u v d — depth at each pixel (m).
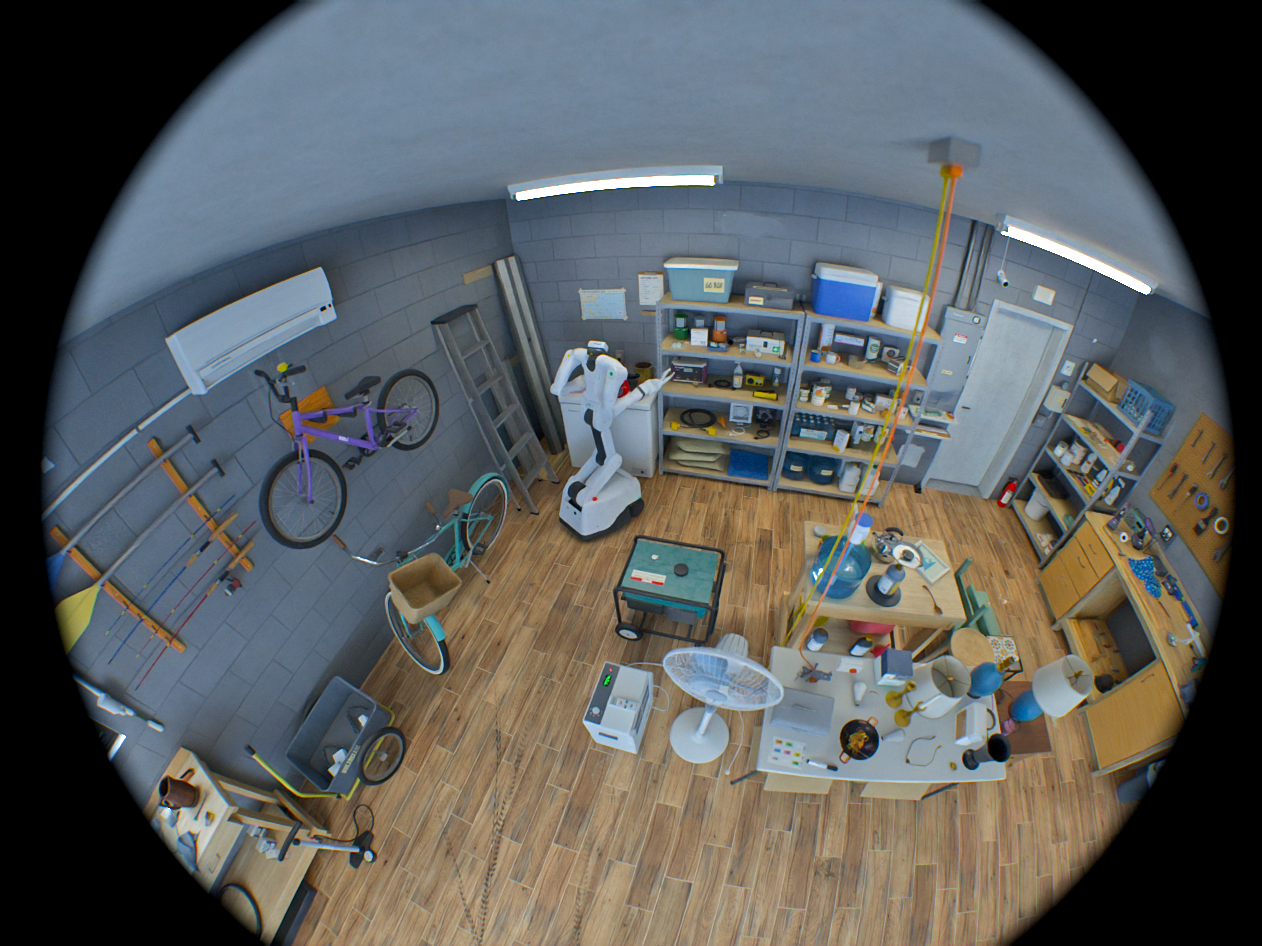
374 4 0.116
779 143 0.840
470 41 0.219
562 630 2.549
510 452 3.172
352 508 2.053
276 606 1.537
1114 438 1.914
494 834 1.502
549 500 3.597
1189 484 1.102
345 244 1.590
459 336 2.755
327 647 1.875
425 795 1.629
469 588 2.832
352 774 1.462
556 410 4.005
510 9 0.177
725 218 2.528
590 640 2.485
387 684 2.168
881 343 2.767
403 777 1.693
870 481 3.194
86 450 0.577
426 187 1.169
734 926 1.106
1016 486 3.047
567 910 1.203
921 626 1.600
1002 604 2.308
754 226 2.507
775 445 3.227
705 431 3.426
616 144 0.932
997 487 3.146
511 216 2.900
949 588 1.624
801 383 3.038
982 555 2.715
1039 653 1.908
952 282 2.228
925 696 1.245
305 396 1.620
